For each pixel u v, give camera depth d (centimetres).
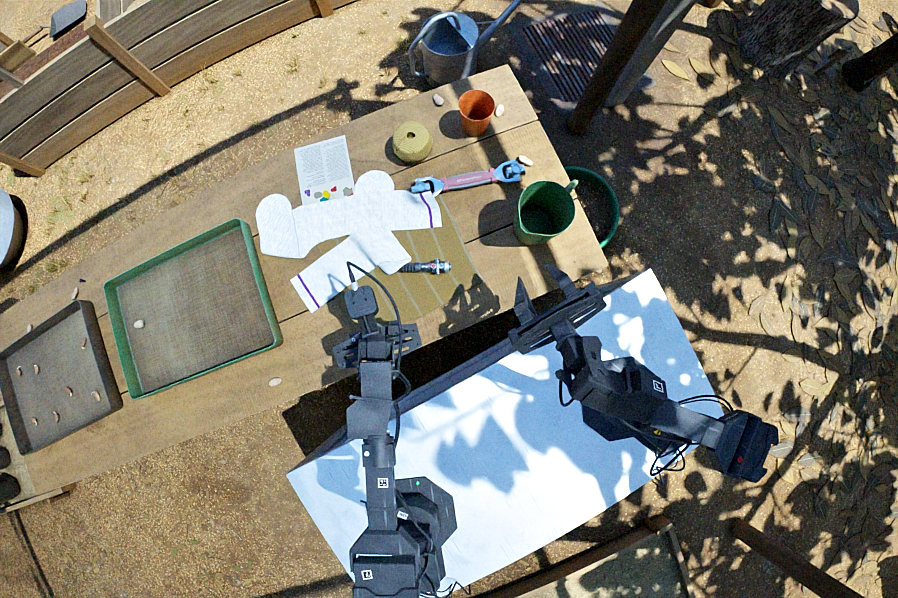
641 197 165.2
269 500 151.7
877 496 150.4
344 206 89.9
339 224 89.4
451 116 92.7
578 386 52.8
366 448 56.8
